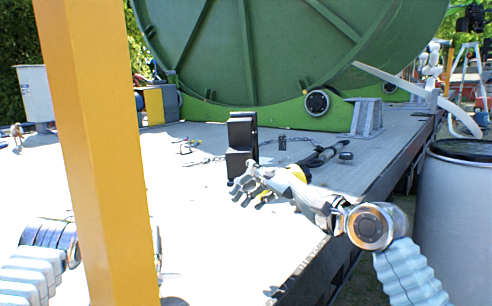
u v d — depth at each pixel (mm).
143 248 318
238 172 1111
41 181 1218
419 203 1750
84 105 253
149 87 2493
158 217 879
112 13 263
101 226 279
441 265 1644
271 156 1485
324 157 1333
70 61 246
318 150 1423
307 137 1787
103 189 275
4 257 702
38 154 1658
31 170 1369
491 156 1454
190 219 861
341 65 1901
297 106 2082
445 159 1567
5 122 5914
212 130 2220
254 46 2273
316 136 1912
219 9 2364
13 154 1674
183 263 661
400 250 404
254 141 1277
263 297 554
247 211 901
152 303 336
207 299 553
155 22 2755
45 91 2193
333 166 1302
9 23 5537
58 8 238
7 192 1109
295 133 2025
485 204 1475
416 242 1794
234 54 2382
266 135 1987
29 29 5846
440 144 1745
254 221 839
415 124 2225
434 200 1626
